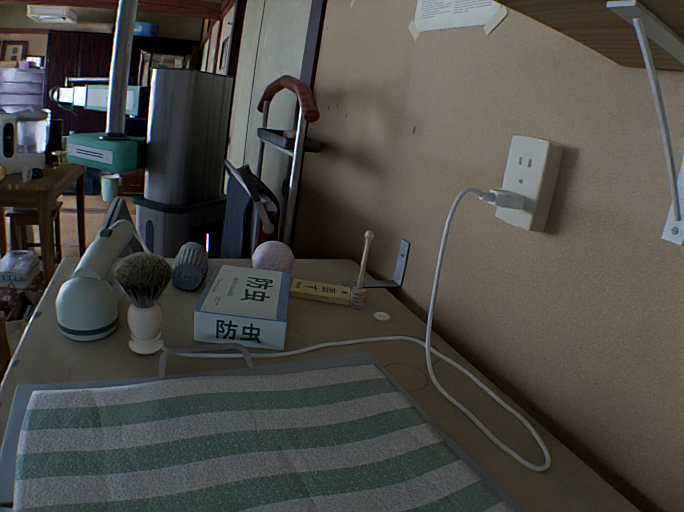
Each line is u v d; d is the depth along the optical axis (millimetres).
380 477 290
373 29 790
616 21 227
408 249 672
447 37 579
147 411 309
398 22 704
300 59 1245
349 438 327
